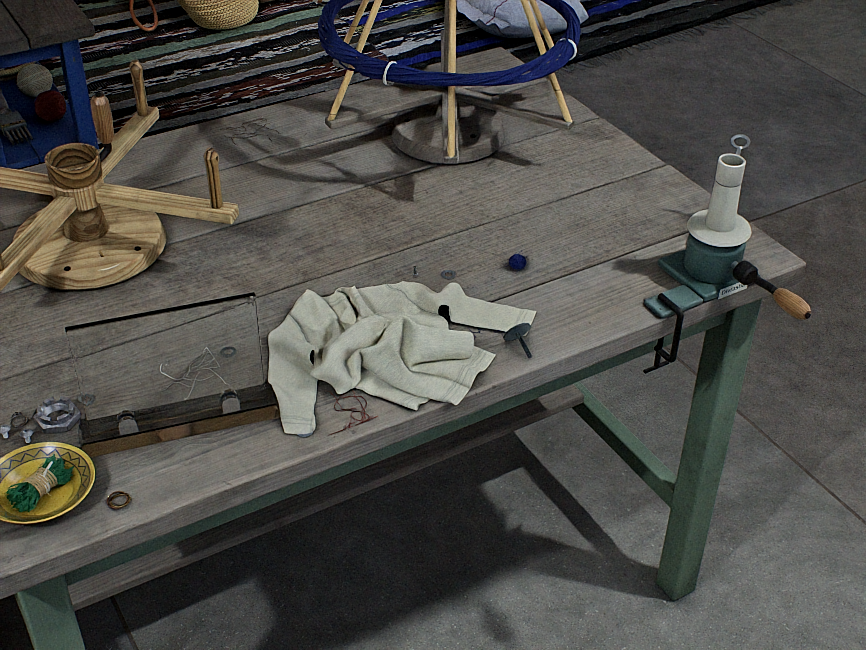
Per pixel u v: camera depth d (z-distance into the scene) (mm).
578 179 1804
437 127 1849
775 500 2296
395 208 1736
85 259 1581
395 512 2262
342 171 1815
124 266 1577
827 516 2265
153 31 3889
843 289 2833
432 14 4017
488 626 2057
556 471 2351
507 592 2116
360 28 3926
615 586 2129
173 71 3668
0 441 1349
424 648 2020
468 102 1827
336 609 2082
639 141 3373
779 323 2728
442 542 2205
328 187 1779
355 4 4074
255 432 1365
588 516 2259
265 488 1327
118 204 1571
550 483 2326
